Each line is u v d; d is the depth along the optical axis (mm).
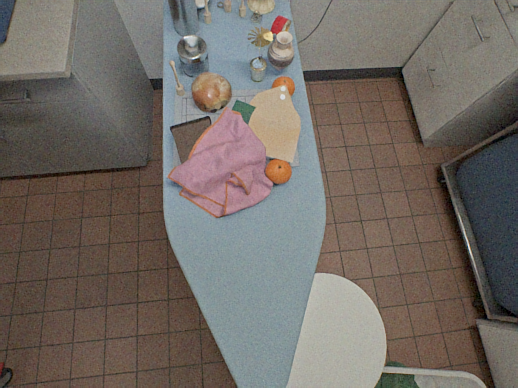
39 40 810
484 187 1327
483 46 1203
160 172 1613
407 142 1745
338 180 1649
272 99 665
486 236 1339
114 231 1504
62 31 823
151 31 1367
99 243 1482
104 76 1048
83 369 1310
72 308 1384
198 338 1372
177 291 1431
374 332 773
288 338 574
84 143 1224
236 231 634
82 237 1487
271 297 596
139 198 1563
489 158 1287
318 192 670
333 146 1712
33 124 1051
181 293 1429
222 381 1323
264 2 805
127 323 1376
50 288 1406
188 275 602
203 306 585
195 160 612
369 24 1454
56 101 946
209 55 772
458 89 1355
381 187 1649
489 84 1191
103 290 1415
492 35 1157
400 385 1318
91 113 1025
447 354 1400
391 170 1684
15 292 1393
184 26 752
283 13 830
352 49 1613
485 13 1179
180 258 611
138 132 1407
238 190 657
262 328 578
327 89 1833
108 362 1323
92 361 1321
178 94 724
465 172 1432
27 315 1365
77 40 866
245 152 642
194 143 642
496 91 1207
